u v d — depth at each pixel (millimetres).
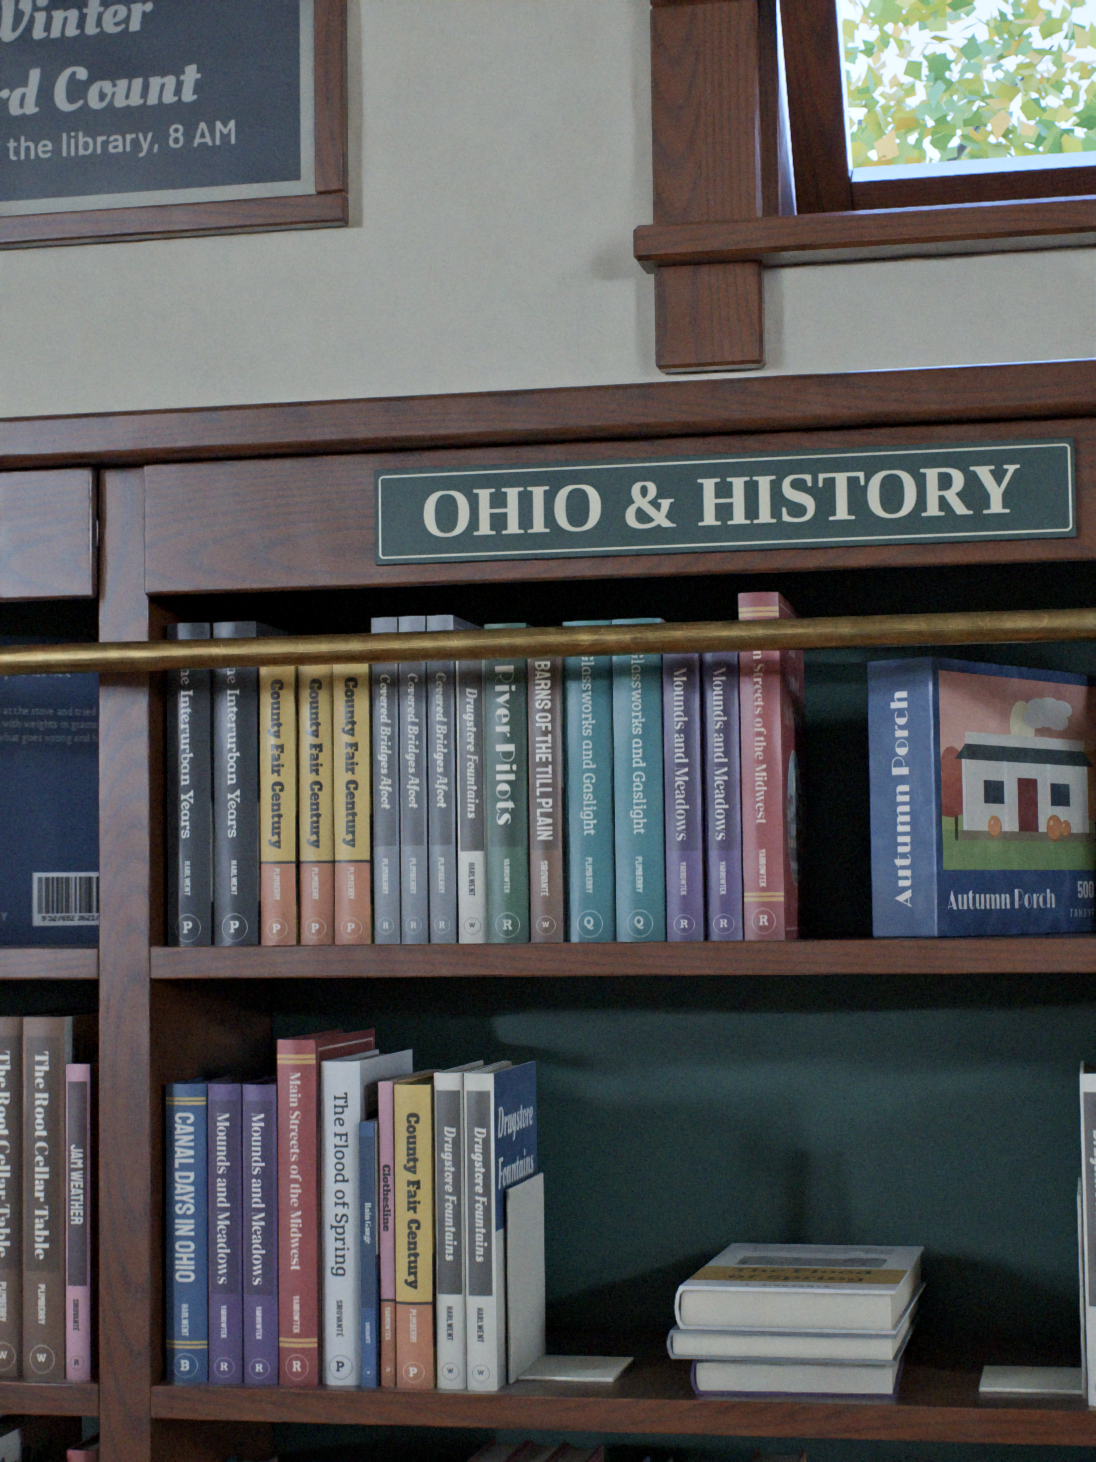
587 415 1840
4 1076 1963
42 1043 1950
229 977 1910
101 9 2294
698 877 1868
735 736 1876
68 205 2288
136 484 1950
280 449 1892
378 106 2250
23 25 2308
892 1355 1814
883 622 1758
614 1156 2135
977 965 1799
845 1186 2095
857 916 2107
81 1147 1939
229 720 1949
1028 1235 2063
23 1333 1942
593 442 1867
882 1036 2096
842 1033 2103
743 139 2157
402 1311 1881
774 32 2180
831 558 1826
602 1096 2140
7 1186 1957
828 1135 2100
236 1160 1917
